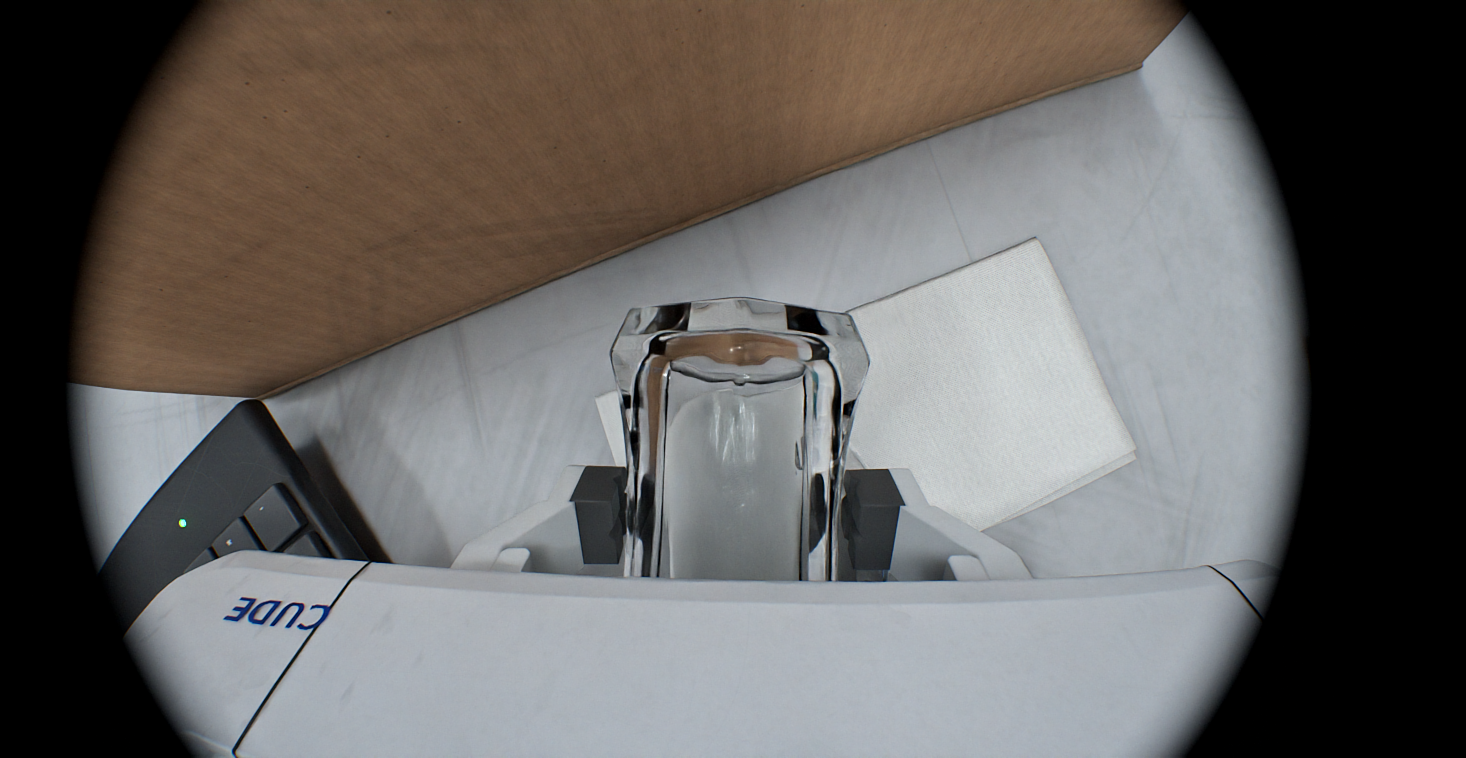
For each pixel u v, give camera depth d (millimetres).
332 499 189
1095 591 74
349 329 167
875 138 166
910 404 167
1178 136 165
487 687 65
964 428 164
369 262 136
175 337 129
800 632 72
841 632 71
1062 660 64
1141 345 161
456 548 182
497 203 132
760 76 119
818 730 59
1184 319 160
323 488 190
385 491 187
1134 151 167
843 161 175
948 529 102
